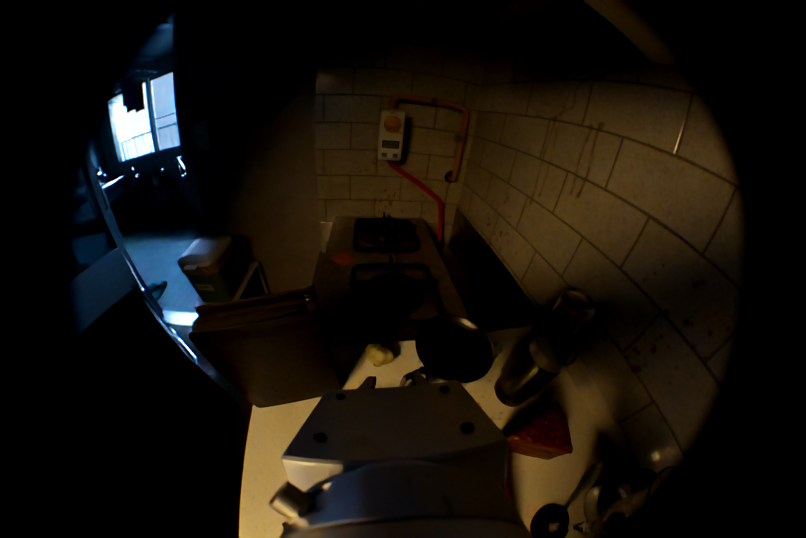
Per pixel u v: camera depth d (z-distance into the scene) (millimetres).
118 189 1574
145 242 1780
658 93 153
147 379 392
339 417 95
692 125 120
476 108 715
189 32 324
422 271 648
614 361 267
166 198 2112
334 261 639
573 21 239
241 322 173
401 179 851
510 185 582
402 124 629
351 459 63
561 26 274
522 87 463
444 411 98
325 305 501
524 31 386
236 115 583
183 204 2250
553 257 436
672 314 179
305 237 940
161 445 386
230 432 733
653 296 213
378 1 445
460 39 550
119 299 309
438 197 881
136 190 1816
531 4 291
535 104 432
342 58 549
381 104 670
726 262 104
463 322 311
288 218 872
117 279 353
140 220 2117
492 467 64
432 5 409
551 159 418
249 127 623
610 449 216
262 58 489
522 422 288
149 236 1892
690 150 134
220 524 357
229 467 594
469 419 87
